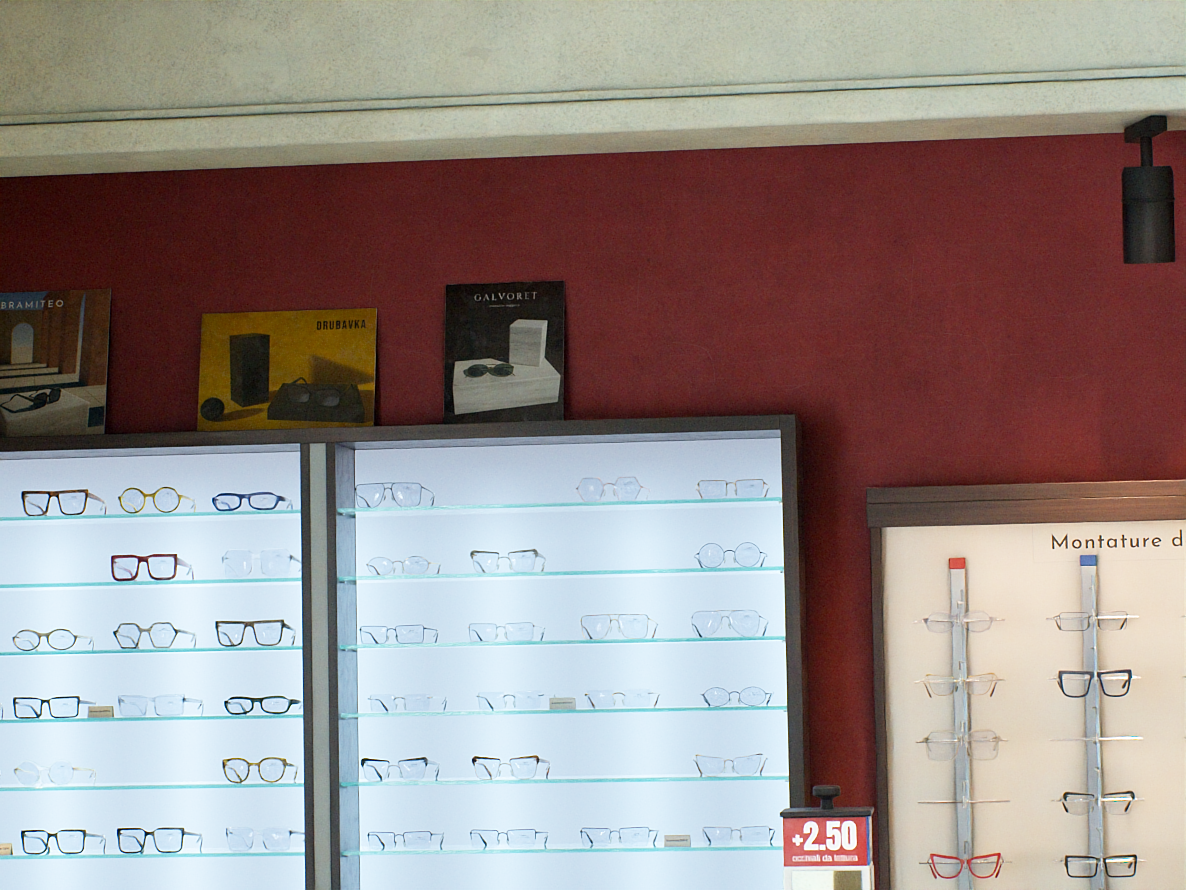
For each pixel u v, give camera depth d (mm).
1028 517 5718
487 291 6114
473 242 6132
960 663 5746
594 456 6034
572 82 5500
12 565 6161
